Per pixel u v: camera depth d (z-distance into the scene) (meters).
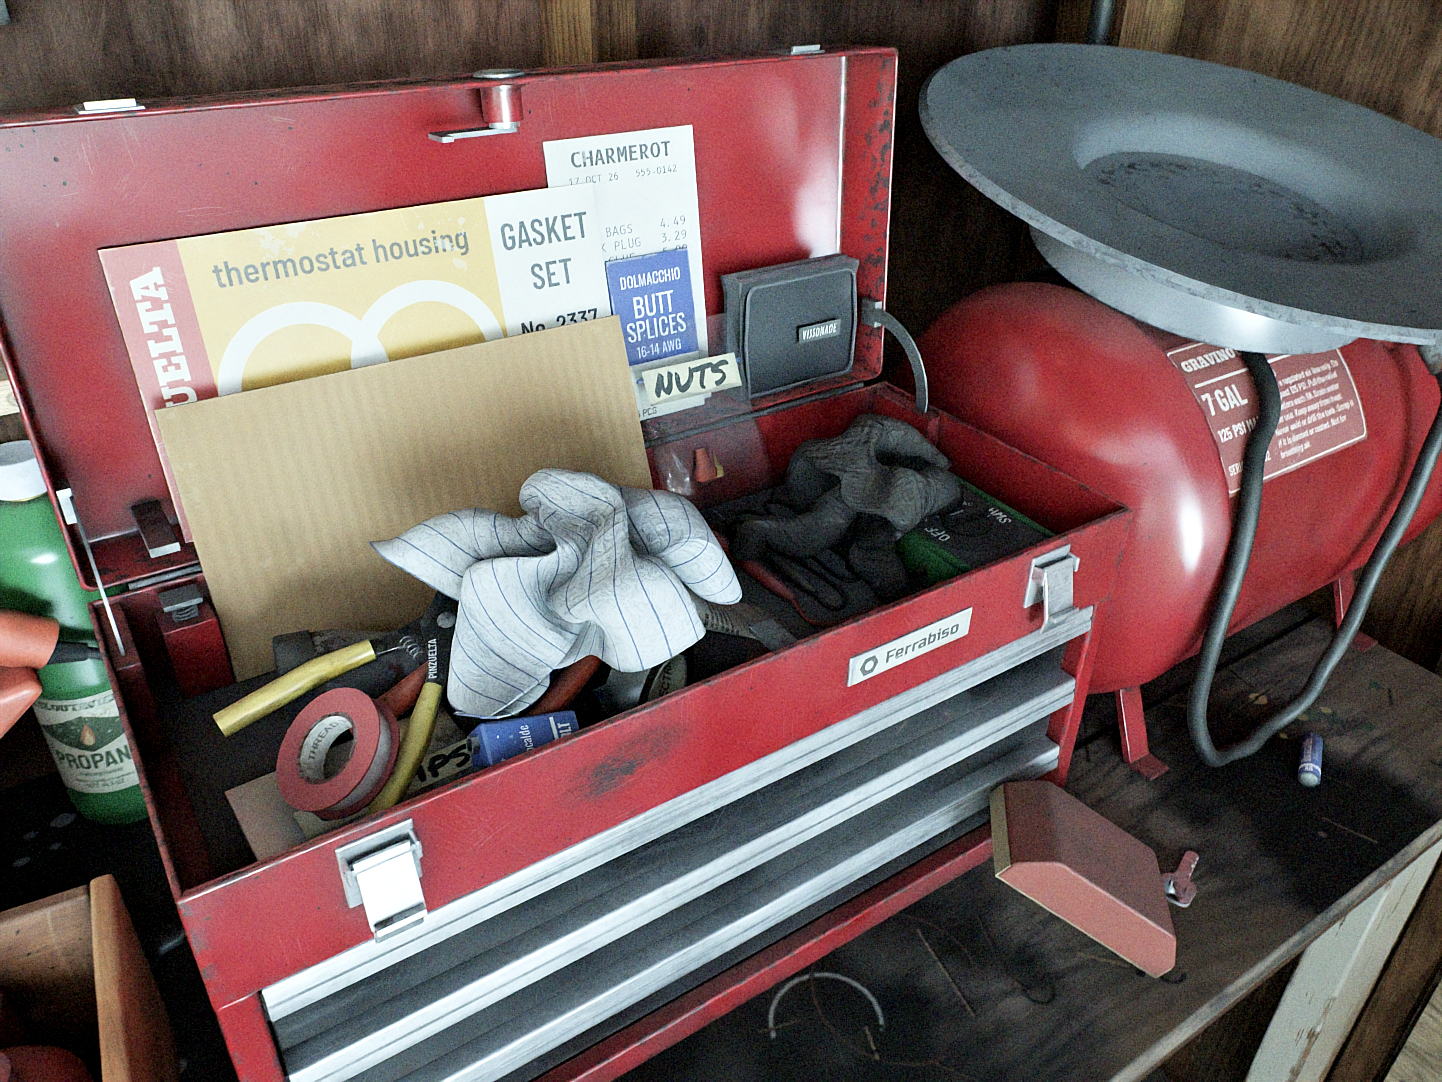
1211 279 0.596
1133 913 0.627
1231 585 0.692
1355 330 0.570
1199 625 0.723
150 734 0.520
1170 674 0.903
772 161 0.722
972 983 0.649
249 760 0.524
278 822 0.460
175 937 0.651
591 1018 0.552
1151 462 0.683
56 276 0.521
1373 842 0.748
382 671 0.519
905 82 1.068
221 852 0.475
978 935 0.678
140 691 0.507
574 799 0.473
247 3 0.730
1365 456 0.768
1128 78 0.860
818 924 0.657
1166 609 0.711
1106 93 0.834
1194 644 0.739
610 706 0.500
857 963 0.659
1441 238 0.706
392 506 0.603
